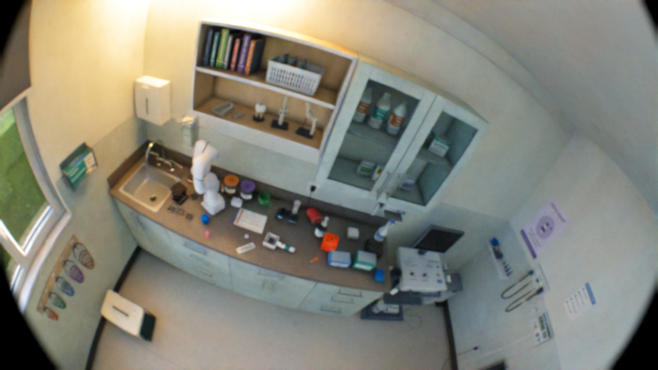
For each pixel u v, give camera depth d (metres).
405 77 0.901
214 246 1.172
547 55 0.536
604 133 0.554
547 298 0.941
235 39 0.934
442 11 0.916
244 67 0.997
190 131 1.324
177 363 0.899
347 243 1.558
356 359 1.486
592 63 0.271
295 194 1.649
